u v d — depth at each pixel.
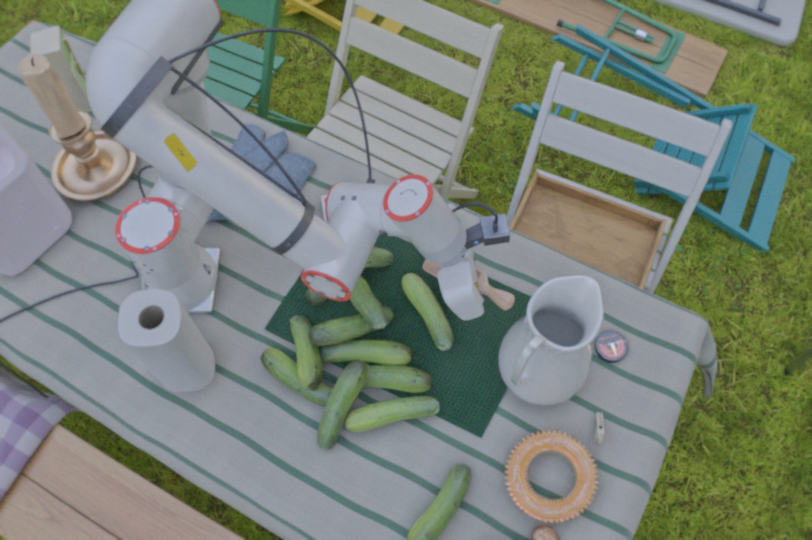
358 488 1.271
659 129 1.657
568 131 1.750
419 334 1.406
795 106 2.632
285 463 1.294
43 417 1.620
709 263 2.318
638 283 1.786
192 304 1.420
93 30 2.888
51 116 1.401
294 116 2.629
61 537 1.518
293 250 1.057
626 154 1.720
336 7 2.919
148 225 1.279
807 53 2.758
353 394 1.285
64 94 1.379
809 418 2.060
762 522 1.911
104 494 1.563
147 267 1.299
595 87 1.669
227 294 1.460
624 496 1.244
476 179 2.497
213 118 1.676
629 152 1.714
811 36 2.775
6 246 1.408
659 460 1.292
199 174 0.980
